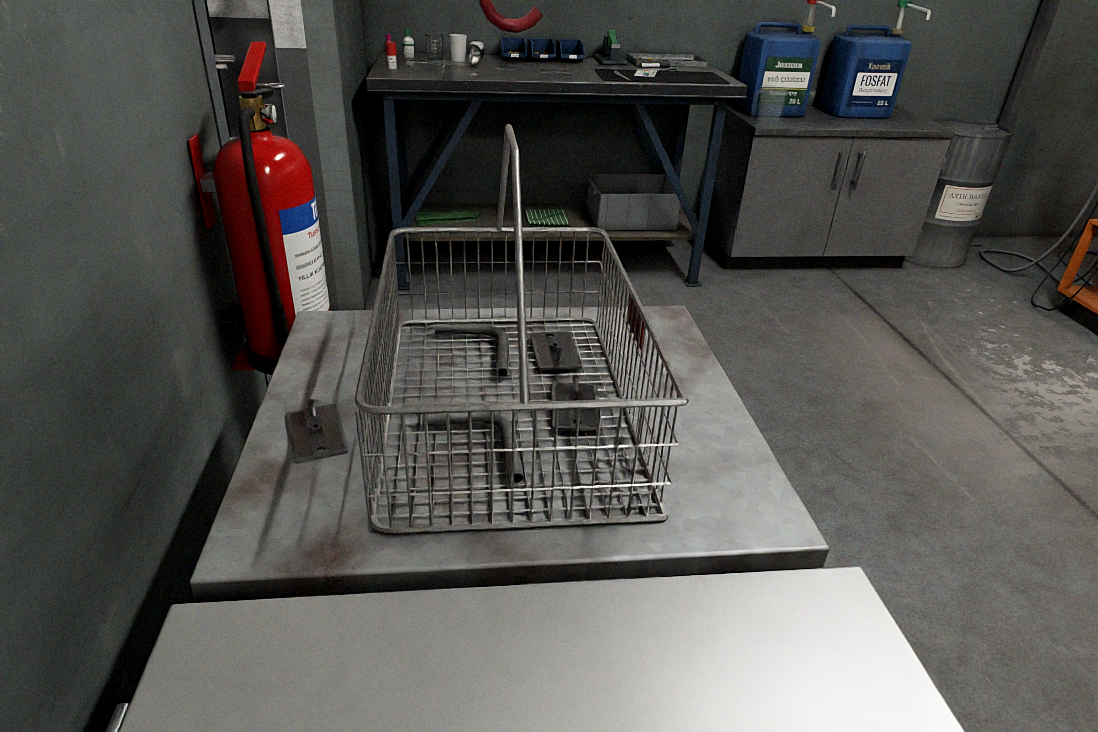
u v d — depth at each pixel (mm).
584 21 3193
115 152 848
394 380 944
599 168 3551
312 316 1095
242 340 1319
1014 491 2128
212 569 667
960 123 3497
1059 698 1547
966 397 2559
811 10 3128
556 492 775
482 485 773
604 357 1023
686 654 566
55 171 721
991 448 2305
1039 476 2193
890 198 3298
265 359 1218
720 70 3364
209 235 1159
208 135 1164
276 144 1081
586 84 2727
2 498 628
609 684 541
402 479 784
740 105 3310
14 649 640
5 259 639
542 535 720
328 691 527
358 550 694
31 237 679
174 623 573
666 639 577
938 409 2487
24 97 673
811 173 3195
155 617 928
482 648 564
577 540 716
